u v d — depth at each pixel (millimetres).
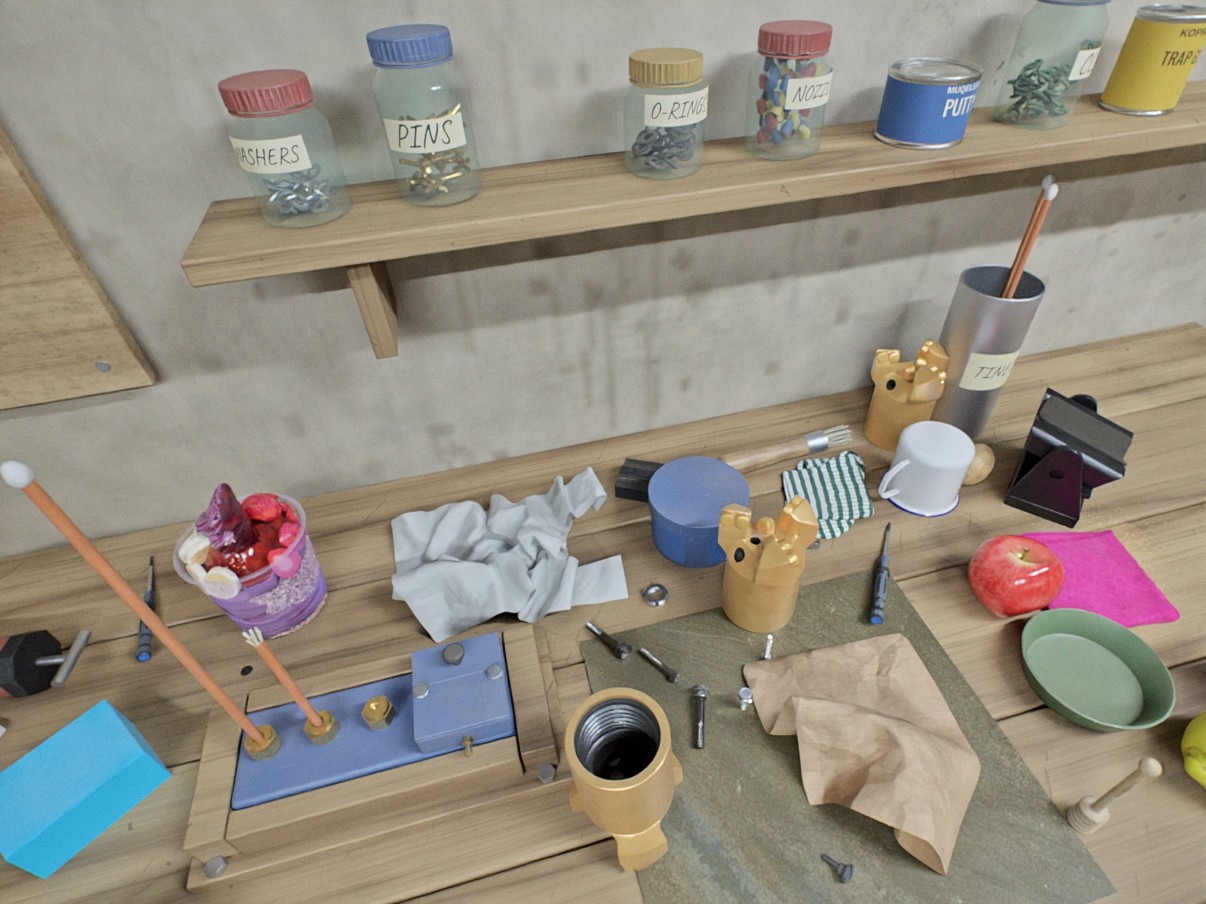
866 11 622
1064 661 616
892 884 489
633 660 633
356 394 749
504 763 520
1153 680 585
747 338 841
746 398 910
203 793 509
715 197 565
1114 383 934
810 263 792
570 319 756
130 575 735
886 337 904
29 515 743
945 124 597
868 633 646
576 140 630
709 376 866
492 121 601
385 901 496
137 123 535
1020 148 612
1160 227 900
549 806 541
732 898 486
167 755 583
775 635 648
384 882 504
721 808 532
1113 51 715
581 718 469
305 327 682
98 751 539
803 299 825
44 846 502
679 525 668
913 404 790
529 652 590
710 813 529
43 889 508
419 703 525
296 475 800
